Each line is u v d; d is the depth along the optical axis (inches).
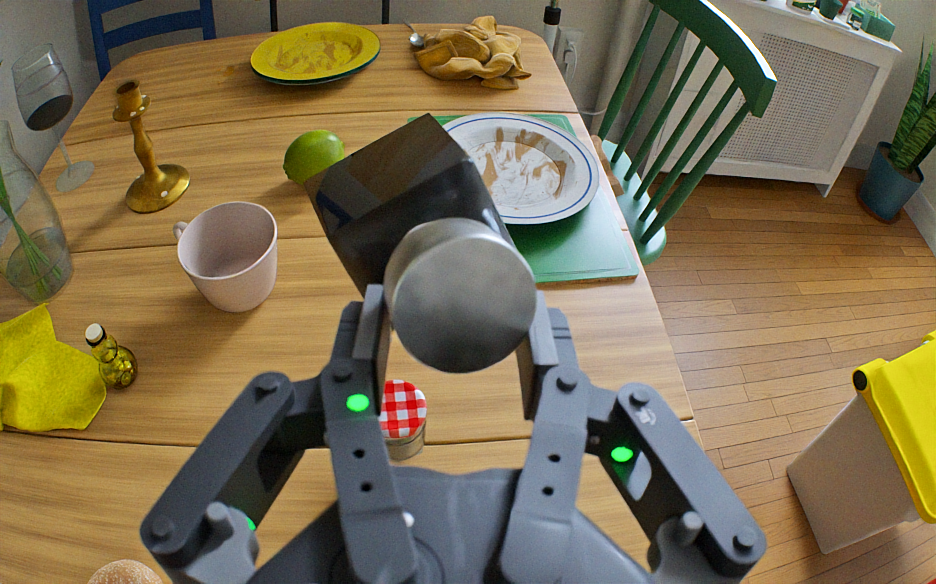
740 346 57.81
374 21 60.80
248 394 5.12
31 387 15.88
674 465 4.74
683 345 57.34
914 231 76.65
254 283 18.40
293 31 32.57
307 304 20.40
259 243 20.59
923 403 33.82
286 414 5.19
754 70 28.96
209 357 18.53
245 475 4.57
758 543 3.99
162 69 31.42
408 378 18.85
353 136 27.02
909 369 35.74
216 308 19.89
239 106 28.45
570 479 4.36
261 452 5.47
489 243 5.81
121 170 24.62
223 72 30.97
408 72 31.47
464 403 18.44
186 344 18.75
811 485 44.36
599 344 20.36
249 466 4.62
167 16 50.17
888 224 76.26
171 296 20.02
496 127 26.80
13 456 14.60
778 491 46.92
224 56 32.40
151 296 19.91
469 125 26.60
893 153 71.04
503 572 3.54
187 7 54.17
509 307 6.12
